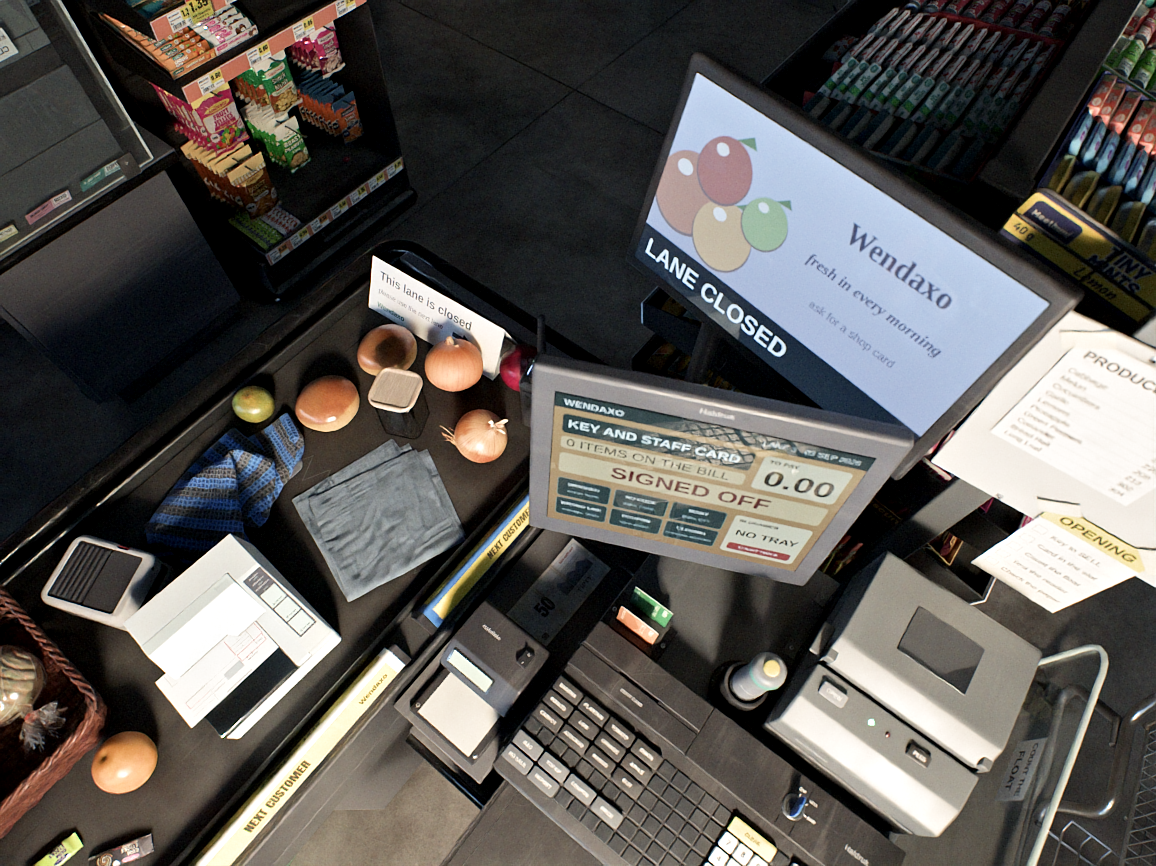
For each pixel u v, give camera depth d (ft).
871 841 2.361
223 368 3.599
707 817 2.417
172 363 6.947
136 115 6.097
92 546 2.966
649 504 2.442
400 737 4.115
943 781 2.226
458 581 3.026
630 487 2.384
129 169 5.204
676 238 2.404
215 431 3.507
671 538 2.593
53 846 2.591
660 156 2.297
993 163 1.928
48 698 2.836
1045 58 2.455
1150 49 2.521
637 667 2.627
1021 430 2.070
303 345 3.764
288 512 3.306
